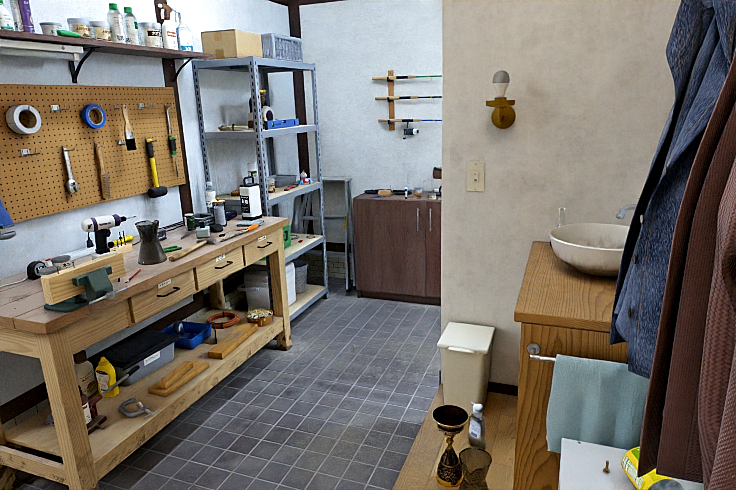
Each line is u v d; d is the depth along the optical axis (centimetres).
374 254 394.4
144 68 277.7
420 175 408.8
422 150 402.9
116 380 246.9
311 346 332.6
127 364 242.0
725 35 81.6
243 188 300.5
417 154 405.2
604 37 176.4
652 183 100.6
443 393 212.2
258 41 321.8
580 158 189.0
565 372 128.4
